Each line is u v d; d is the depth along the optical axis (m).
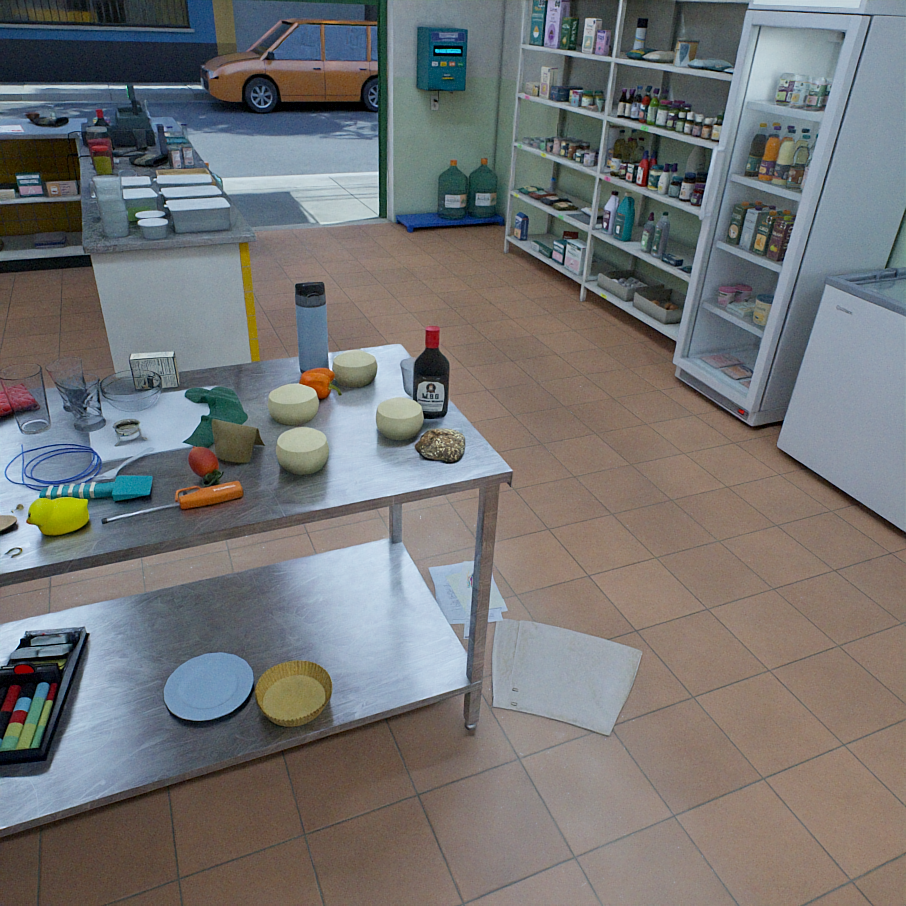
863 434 3.107
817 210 3.210
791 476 3.412
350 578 2.400
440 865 1.823
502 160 6.867
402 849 1.853
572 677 2.335
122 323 3.121
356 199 7.620
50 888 1.741
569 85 5.699
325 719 1.933
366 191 7.943
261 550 2.815
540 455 3.482
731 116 3.475
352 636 2.185
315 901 1.740
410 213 6.937
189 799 1.944
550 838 1.893
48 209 5.692
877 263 3.511
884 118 3.097
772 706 2.280
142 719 1.910
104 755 1.817
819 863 1.865
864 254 3.447
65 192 5.238
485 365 4.309
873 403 3.039
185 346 3.271
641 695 2.296
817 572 2.834
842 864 1.865
